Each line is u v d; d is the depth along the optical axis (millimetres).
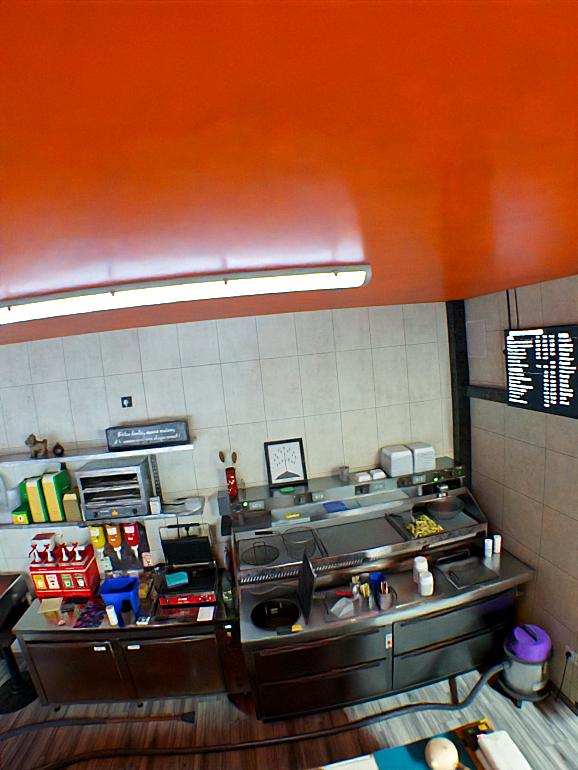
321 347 3073
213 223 797
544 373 2189
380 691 2329
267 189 650
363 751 2012
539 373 2233
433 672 2380
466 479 3255
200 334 2929
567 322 2051
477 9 265
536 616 2405
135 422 2908
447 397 3270
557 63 326
